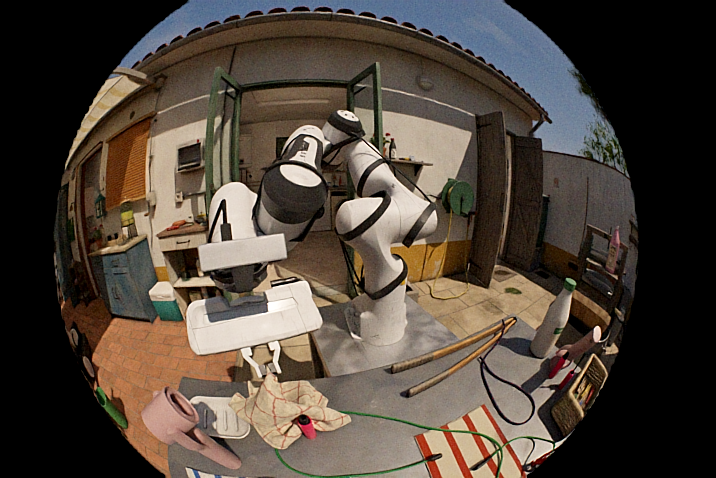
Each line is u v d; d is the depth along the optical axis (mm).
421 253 2310
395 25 1018
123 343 937
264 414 194
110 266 1039
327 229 4583
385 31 1160
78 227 907
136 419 352
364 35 1269
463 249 2470
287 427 228
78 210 850
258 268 286
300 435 222
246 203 328
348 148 594
